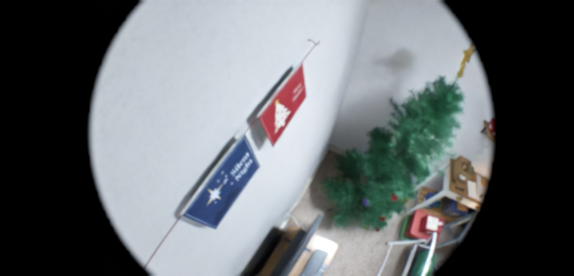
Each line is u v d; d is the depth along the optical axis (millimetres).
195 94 177
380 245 1524
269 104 302
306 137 801
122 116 105
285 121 382
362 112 1617
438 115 727
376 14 946
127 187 126
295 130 594
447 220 1458
